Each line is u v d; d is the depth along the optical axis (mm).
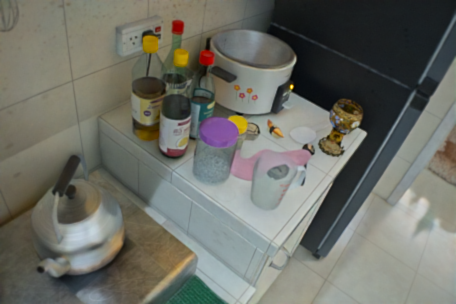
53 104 825
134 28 870
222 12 1182
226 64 961
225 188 848
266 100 1025
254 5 1323
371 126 1213
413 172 1937
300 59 1261
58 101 833
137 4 867
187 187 852
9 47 658
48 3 675
